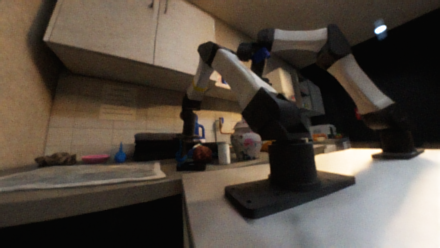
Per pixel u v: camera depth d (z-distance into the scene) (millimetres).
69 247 374
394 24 1448
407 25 1438
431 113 1683
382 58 2219
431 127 1677
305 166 141
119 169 373
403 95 1974
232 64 270
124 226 529
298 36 408
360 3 1230
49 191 195
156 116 888
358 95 337
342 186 146
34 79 458
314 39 388
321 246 70
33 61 442
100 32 527
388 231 71
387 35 1646
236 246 78
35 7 408
